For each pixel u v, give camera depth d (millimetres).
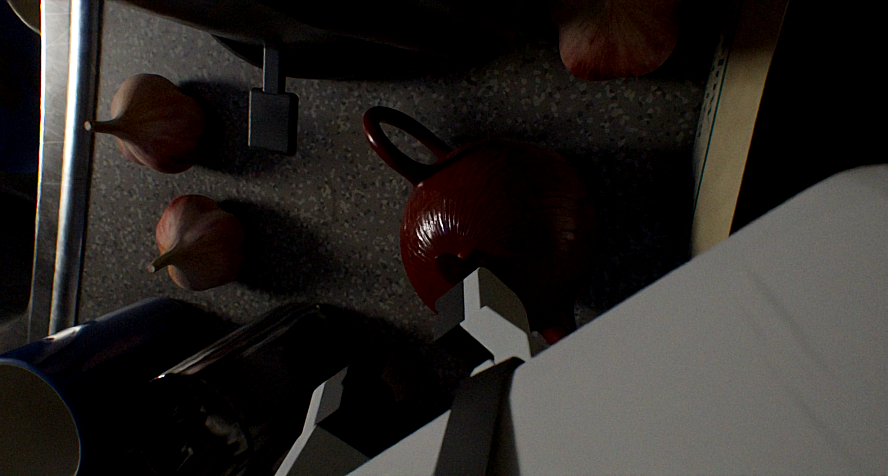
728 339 61
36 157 576
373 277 314
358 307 322
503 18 162
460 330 123
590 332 78
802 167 206
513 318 128
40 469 318
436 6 117
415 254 217
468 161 213
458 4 128
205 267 316
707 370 61
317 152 308
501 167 207
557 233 201
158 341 331
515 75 263
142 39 332
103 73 347
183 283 322
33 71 560
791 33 204
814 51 216
